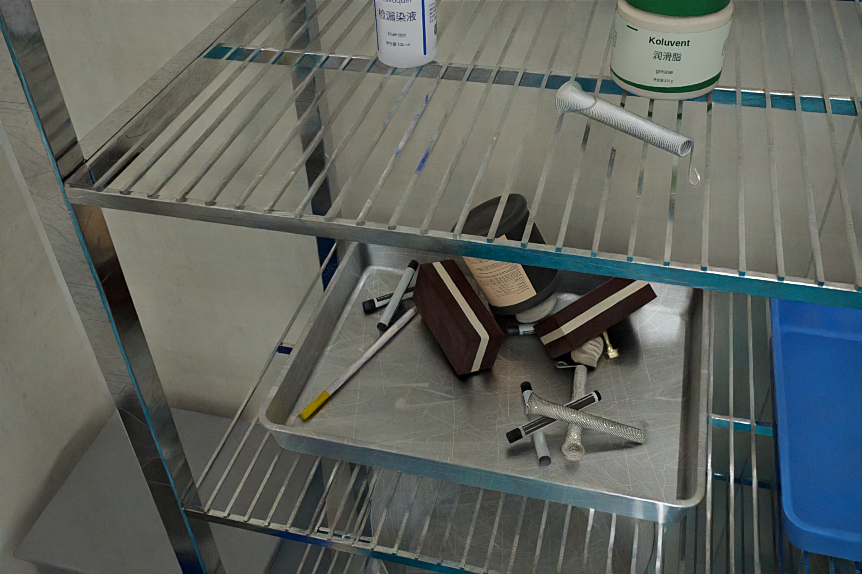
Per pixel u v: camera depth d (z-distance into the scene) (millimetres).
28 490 1314
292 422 845
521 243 487
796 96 609
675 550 1402
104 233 606
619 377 877
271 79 1026
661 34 578
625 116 548
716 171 951
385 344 927
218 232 1212
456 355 874
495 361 901
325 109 989
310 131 992
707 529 740
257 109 623
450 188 1059
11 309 1220
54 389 1341
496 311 919
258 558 1207
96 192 550
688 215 995
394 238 510
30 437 1301
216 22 748
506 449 810
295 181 1116
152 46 1040
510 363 898
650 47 587
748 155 929
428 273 909
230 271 1256
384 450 763
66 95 1124
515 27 718
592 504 748
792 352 897
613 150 561
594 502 744
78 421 1414
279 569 1265
